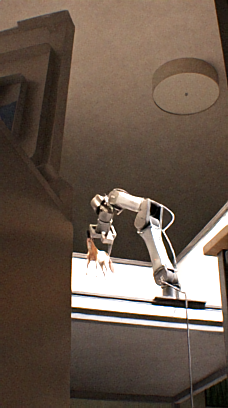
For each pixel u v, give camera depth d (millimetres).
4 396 544
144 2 3413
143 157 4734
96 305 1992
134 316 2025
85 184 5057
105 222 2617
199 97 3952
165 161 4782
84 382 2797
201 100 3978
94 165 4822
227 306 1372
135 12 3478
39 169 766
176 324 2056
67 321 734
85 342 2283
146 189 5130
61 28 962
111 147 4619
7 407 545
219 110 4249
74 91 4071
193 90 3893
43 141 816
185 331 2083
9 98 891
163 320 2049
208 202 5318
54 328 690
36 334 638
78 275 3277
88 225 5654
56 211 757
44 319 666
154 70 3902
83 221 5589
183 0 3399
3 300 576
